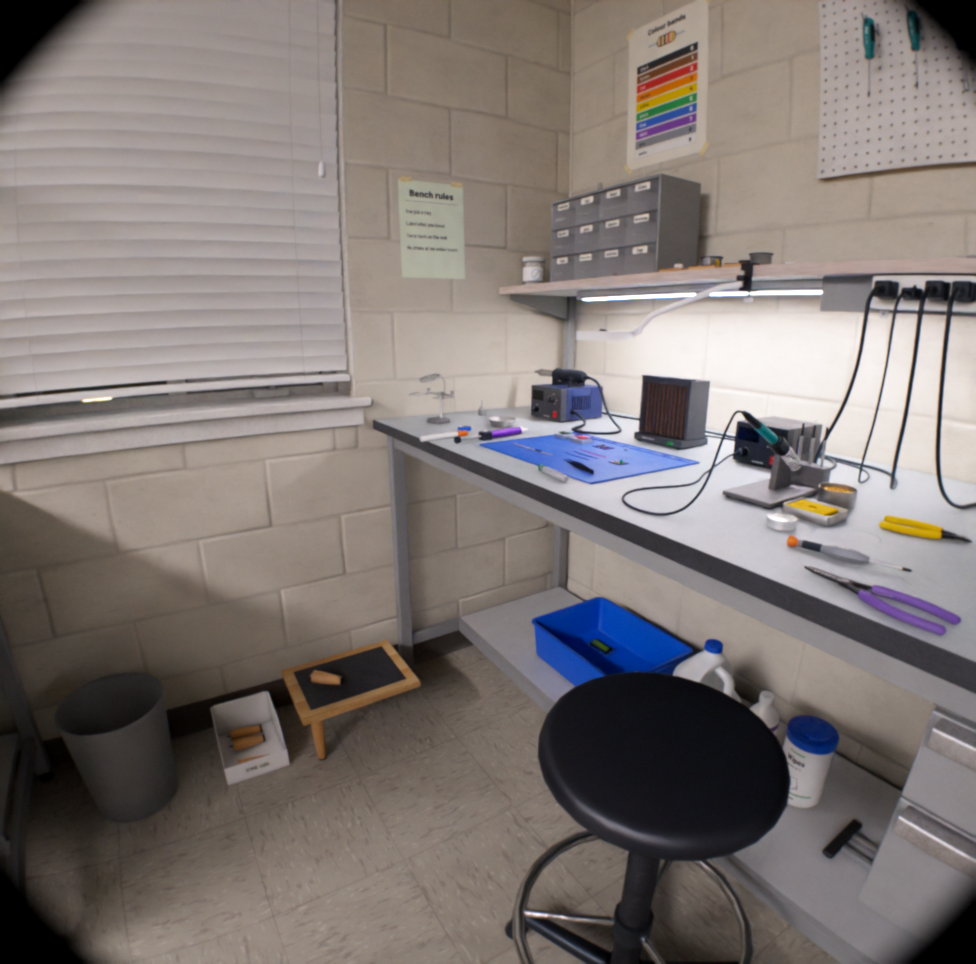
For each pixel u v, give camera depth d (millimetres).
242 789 1388
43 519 1267
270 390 1618
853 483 1000
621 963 842
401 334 1665
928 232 996
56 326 1219
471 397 1845
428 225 1627
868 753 1245
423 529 1865
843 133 1074
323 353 1590
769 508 856
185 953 941
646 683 849
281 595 1656
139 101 1184
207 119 1272
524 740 1600
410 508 1819
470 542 1983
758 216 1308
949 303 709
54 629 1330
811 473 939
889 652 509
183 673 1543
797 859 994
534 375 1962
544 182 1801
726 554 686
